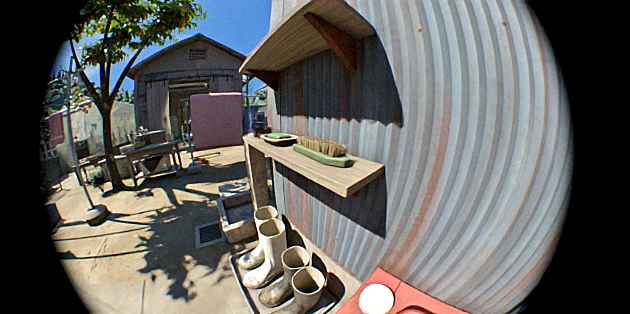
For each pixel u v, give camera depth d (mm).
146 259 417
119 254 302
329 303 450
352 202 361
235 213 1068
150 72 2318
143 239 543
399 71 210
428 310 120
